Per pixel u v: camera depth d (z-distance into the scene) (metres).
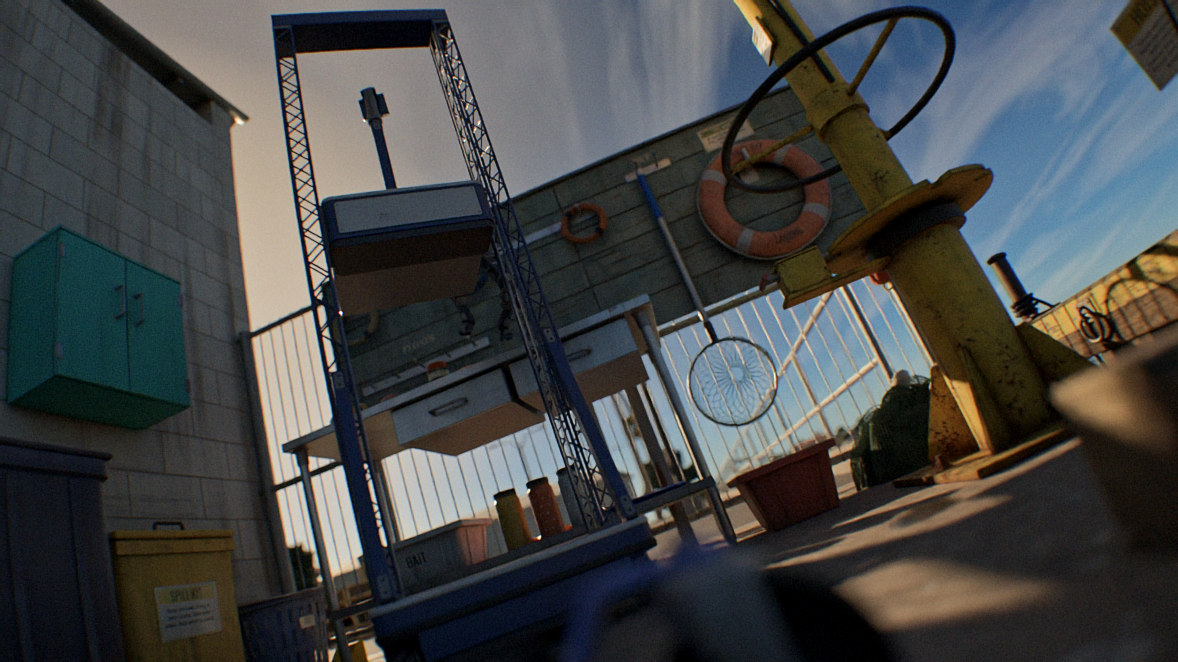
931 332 1.364
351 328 2.901
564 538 1.837
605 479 1.261
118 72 2.822
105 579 1.277
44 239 1.863
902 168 1.463
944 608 0.464
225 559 1.919
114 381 1.900
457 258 1.755
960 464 1.240
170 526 2.239
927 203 1.360
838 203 2.601
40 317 1.754
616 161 2.877
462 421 2.020
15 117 2.044
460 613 1.026
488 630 1.033
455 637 1.012
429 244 1.535
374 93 1.930
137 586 1.529
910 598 0.535
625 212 2.789
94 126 2.539
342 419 1.201
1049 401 1.204
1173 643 0.234
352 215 1.442
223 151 3.683
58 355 1.689
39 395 1.727
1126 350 1.489
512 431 2.425
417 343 2.805
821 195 2.521
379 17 1.784
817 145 2.700
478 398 2.021
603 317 1.987
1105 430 0.373
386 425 2.203
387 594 1.008
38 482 1.195
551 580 1.099
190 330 2.814
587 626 0.293
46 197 2.135
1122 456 0.362
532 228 2.860
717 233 2.588
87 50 2.603
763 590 0.281
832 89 1.534
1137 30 0.907
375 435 2.271
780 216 2.637
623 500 1.222
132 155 2.774
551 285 2.755
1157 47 0.880
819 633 0.268
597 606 0.303
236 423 2.909
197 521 2.397
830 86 1.550
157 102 3.114
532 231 2.855
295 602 2.163
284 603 2.131
